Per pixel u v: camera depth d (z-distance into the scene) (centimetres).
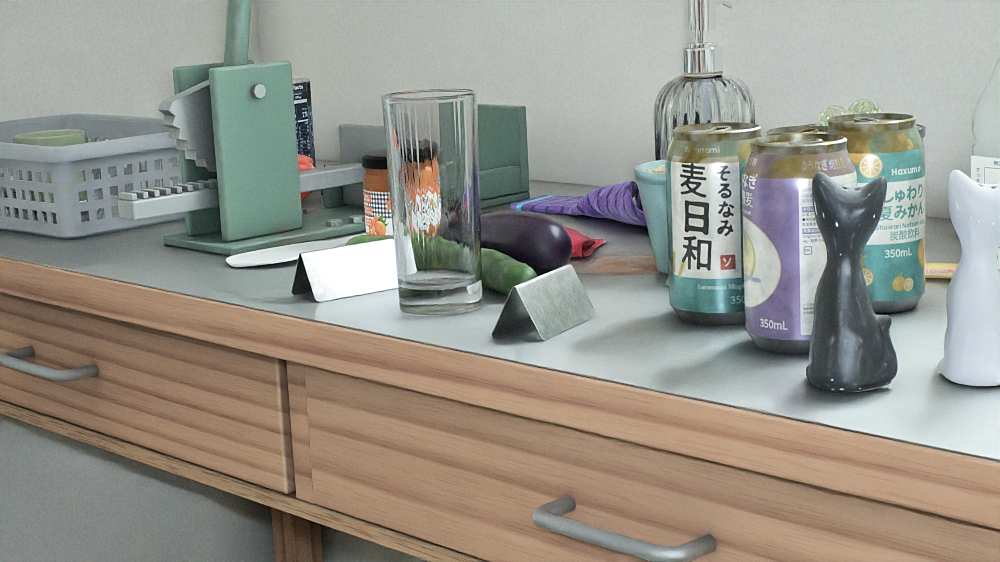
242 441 129.5
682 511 97.1
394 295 120.8
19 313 152.7
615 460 100.4
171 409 136.3
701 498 95.9
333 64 198.3
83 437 148.9
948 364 90.3
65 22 190.0
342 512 121.6
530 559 107.4
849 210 88.4
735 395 90.3
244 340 120.6
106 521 200.7
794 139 101.0
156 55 198.5
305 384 123.1
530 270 116.6
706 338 103.3
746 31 153.7
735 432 88.5
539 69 173.7
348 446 119.6
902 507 85.9
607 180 169.4
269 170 143.8
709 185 104.1
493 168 164.0
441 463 112.3
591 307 110.8
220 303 122.2
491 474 108.8
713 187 104.1
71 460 196.6
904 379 91.8
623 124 166.5
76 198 152.1
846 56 146.3
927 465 80.2
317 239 145.6
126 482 202.0
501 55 177.4
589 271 126.0
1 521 191.3
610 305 114.0
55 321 148.0
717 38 156.2
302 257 120.2
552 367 98.1
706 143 104.2
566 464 103.5
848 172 96.8
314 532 211.6
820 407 87.2
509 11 175.5
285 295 122.8
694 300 106.1
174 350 134.4
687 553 94.0
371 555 209.2
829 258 90.1
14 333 154.1
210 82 139.5
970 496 78.7
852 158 105.3
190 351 132.7
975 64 137.4
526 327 108.7
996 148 137.3
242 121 141.3
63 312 146.7
